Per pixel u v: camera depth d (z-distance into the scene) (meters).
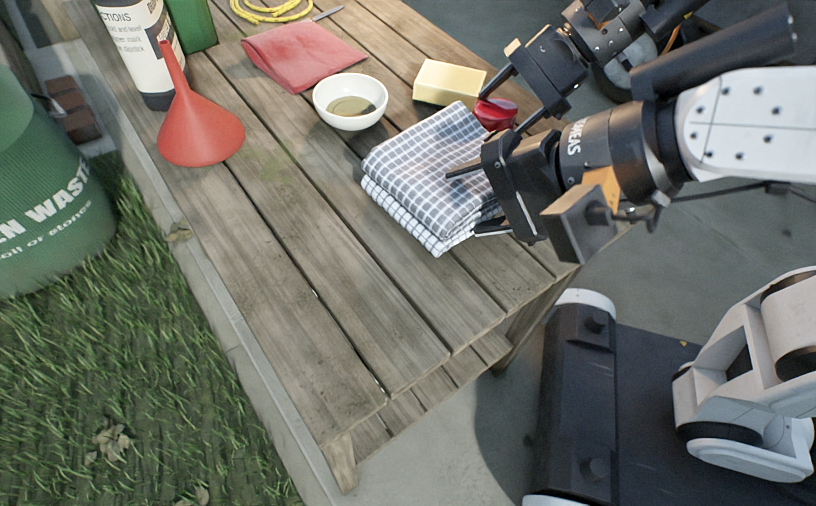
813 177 0.252
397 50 0.765
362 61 0.739
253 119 0.638
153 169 1.610
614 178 0.339
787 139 0.255
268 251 0.505
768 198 1.685
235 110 0.648
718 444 0.826
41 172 1.097
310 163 0.591
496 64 2.129
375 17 0.828
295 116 0.647
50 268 1.250
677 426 0.905
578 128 0.366
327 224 0.532
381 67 0.732
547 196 0.405
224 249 0.503
